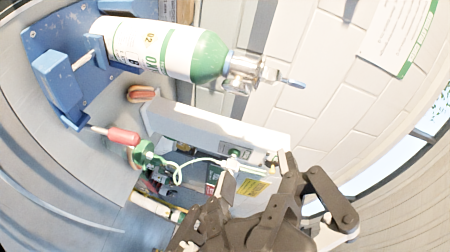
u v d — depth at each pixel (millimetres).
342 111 661
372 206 1399
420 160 844
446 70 304
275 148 495
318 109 688
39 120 143
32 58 110
